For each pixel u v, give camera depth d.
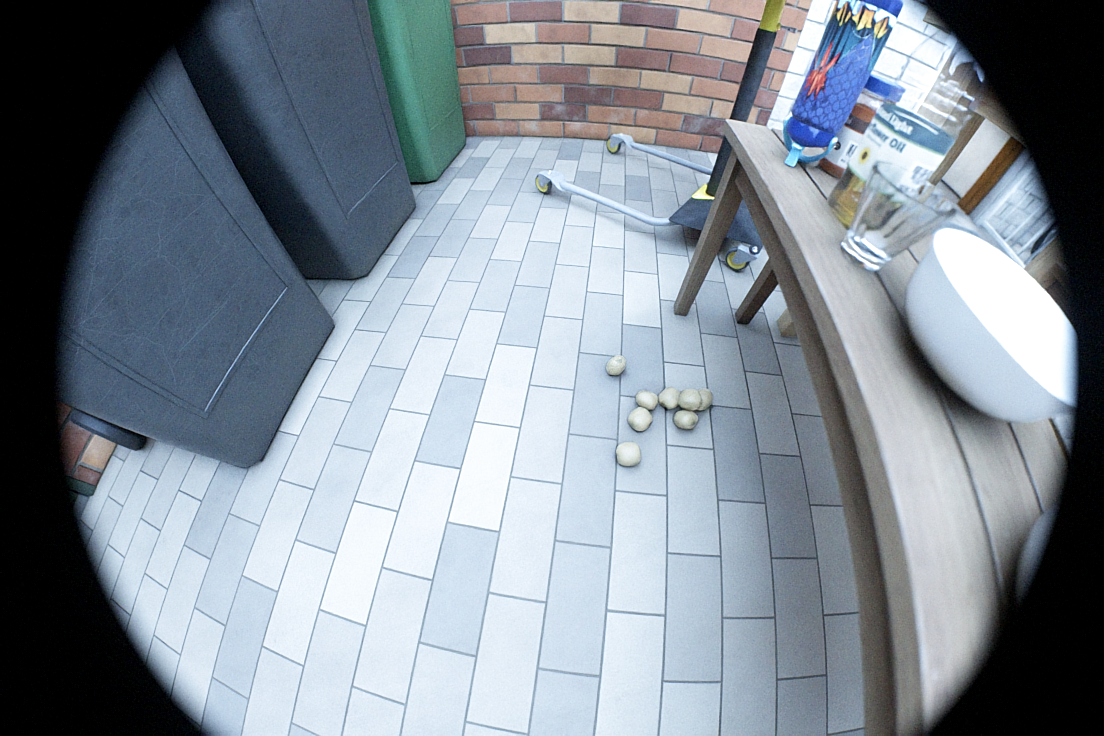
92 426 0.451
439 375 0.728
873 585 0.176
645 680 0.427
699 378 0.726
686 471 0.612
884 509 0.159
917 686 0.102
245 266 0.503
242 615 0.440
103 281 0.264
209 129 0.363
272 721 0.352
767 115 1.203
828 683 0.397
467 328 0.803
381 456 0.624
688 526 0.557
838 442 0.242
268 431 0.609
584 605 0.490
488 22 1.044
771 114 1.195
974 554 0.129
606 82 1.215
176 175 0.334
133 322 0.316
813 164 0.391
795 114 0.332
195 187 0.370
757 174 0.366
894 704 0.126
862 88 0.273
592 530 0.556
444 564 0.521
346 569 0.506
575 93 1.271
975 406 0.159
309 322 0.701
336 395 0.698
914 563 0.132
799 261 0.279
